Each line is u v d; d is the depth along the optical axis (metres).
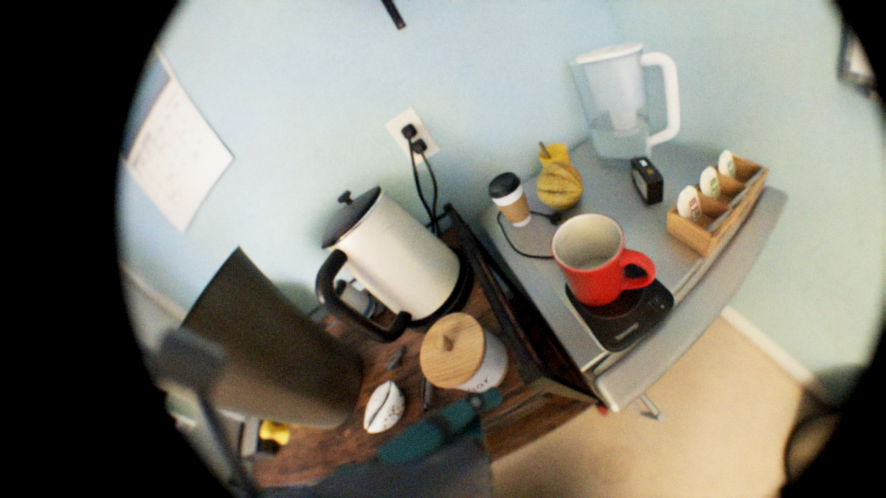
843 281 0.220
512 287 0.734
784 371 0.431
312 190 0.401
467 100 0.463
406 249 0.294
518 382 0.238
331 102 0.347
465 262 0.403
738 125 0.376
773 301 0.459
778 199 0.239
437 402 0.250
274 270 0.421
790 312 0.399
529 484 0.579
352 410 0.272
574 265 0.309
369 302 0.424
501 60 0.448
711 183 0.283
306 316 0.286
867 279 0.156
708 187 0.285
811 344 0.326
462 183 0.553
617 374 0.216
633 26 0.456
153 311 0.206
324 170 0.397
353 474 0.056
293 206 0.393
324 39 0.286
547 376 0.207
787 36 0.175
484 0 0.367
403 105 0.413
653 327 0.244
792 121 0.251
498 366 0.235
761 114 0.309
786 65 0.207
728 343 0.640
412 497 0.058
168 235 0.232
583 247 0.299
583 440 0.651
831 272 0.252
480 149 0.531
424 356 0.231
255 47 0.225
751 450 0.328
